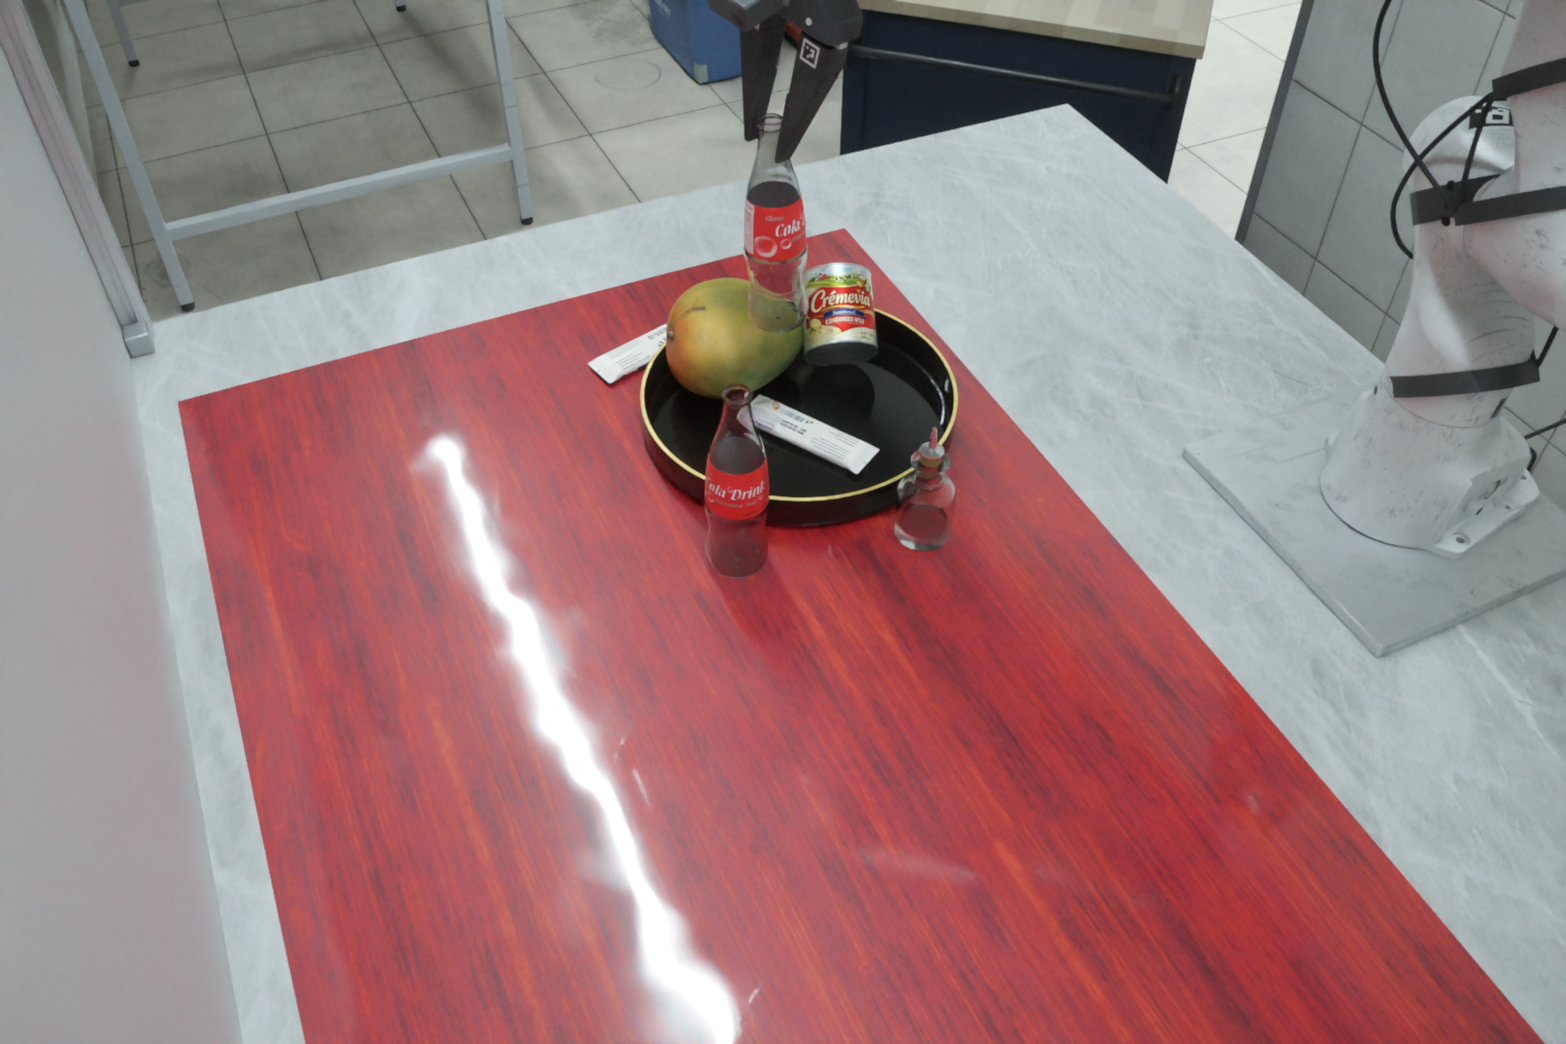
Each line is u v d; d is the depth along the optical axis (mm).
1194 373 1439
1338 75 2370
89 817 722
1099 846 1027
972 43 2011
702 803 1054
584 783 1067
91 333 1244
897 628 1183
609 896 996
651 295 1535
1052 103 2038
